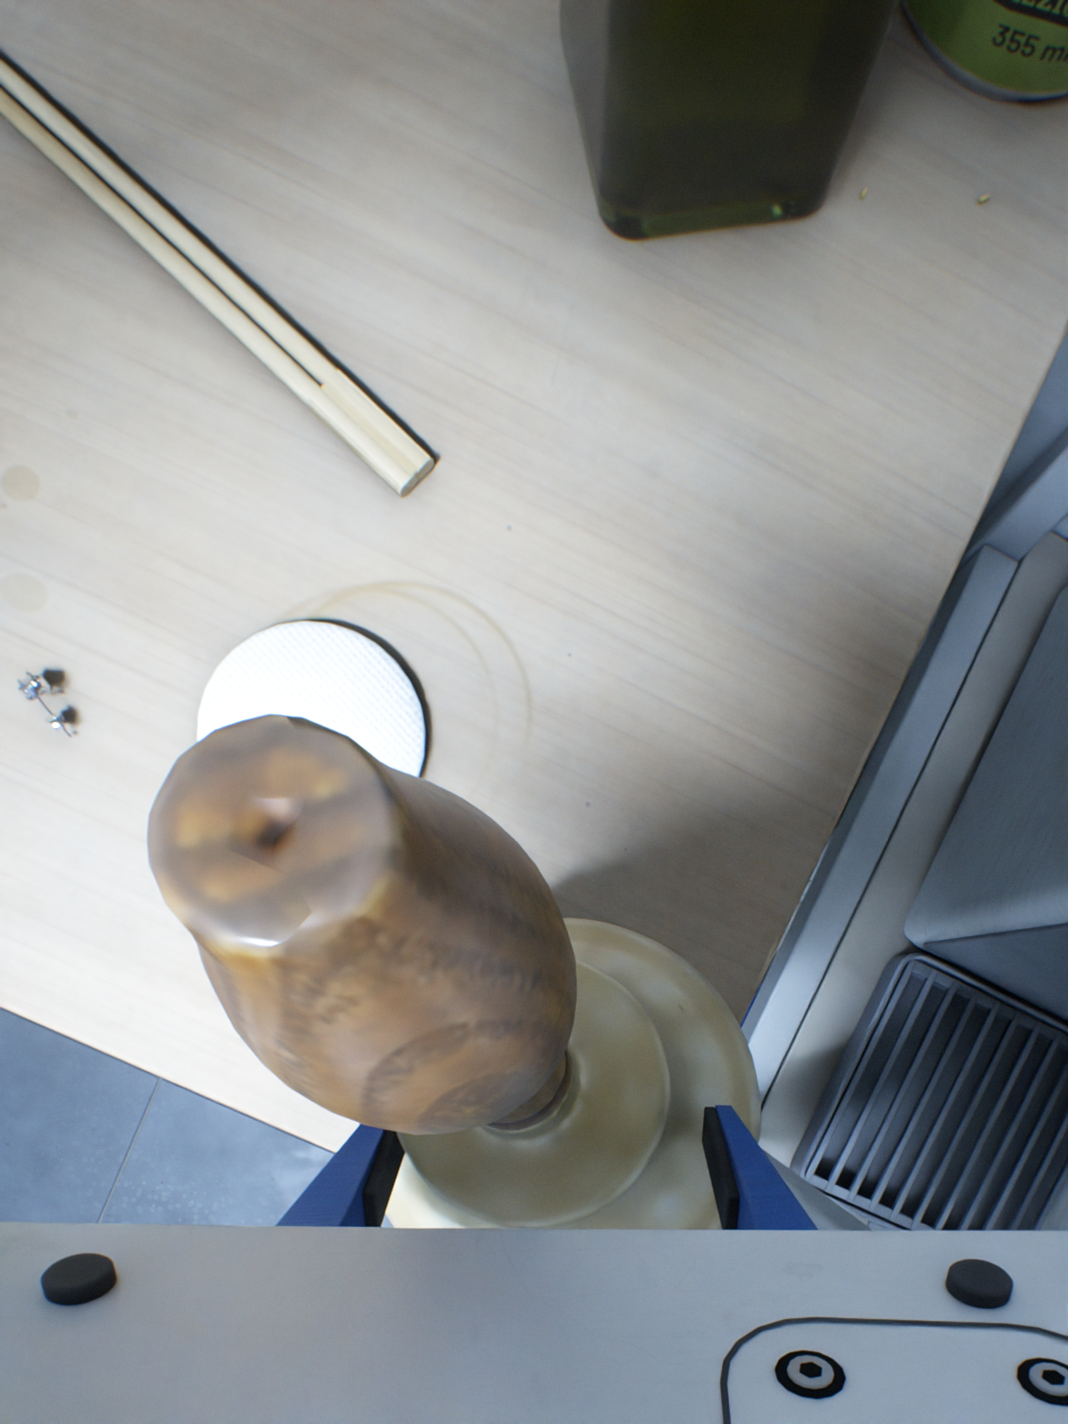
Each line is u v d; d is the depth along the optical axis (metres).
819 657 0.253
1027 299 0.247
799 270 0.242
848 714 0.255
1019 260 0.246
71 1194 1.356
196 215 0.229
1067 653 0.462
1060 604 0.503
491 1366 0.081
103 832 0.243
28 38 0.221
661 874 0.255
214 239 0.230
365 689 0.238
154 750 0.242
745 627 0.250
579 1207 0.152
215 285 0.228
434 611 0.244
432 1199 0.184
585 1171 0.150
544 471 0.242
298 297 0.233
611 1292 0.091
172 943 0.247
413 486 0.239
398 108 0.230
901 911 0.540
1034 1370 0.082
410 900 0.052
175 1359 0.080
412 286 0.235
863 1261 0.097
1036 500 0.473
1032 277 0.247
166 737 0.242
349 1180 0.147
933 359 0.247
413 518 0.241
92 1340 0.082
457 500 0.241
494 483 0.242
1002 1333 0.087
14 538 0.234
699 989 0.201
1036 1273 0.096
